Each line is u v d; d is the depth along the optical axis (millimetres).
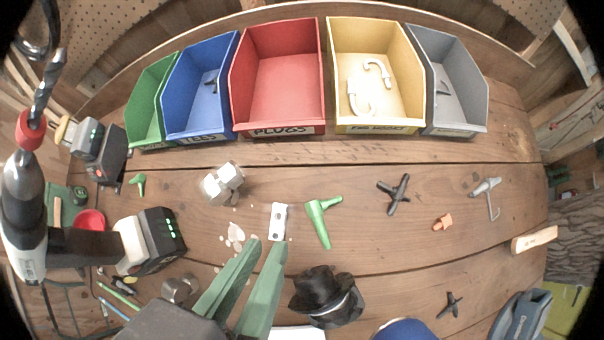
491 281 137
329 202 202
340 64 259
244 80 229
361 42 239
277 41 246
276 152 237
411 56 175
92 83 257
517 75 170
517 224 148
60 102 271
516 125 189
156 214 195
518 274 118
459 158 200
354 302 151
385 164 221
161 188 250
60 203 191
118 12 110
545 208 127
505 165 180
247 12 197
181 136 219
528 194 153
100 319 359
